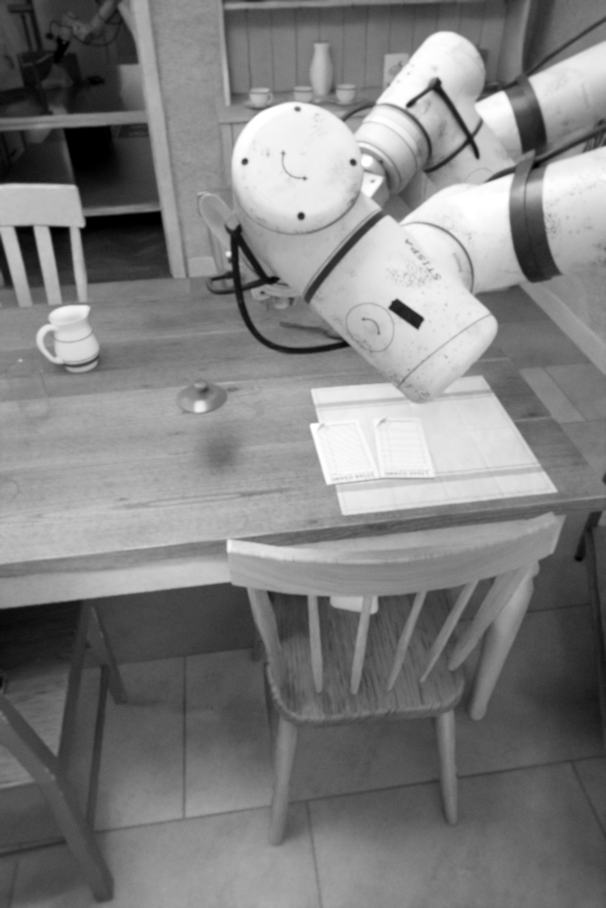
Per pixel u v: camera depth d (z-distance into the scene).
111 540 0.950
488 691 1.428
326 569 0.763
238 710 1.543
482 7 2.896
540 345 2.868
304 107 0.471
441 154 0.851
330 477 1.042
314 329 1.445
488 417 1.172
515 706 1.539
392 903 1.231
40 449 1.123
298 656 1.143
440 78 0.810
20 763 0.919
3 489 1.043
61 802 1.023
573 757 1.442
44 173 4.301
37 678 1.120
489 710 1.532
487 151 0.854
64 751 1.065
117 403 1.229
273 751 1.295
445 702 1.073
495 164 0.862
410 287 0.503
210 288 0.639
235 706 1.552
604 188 0.513
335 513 0.986
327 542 1.039
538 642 1.676
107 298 3.319
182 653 1.669
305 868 1.280
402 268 0.504
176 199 3.254
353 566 0.757
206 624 1.738
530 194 0.550
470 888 1.248
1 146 4.687
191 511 0.995
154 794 1.396
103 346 1.402
